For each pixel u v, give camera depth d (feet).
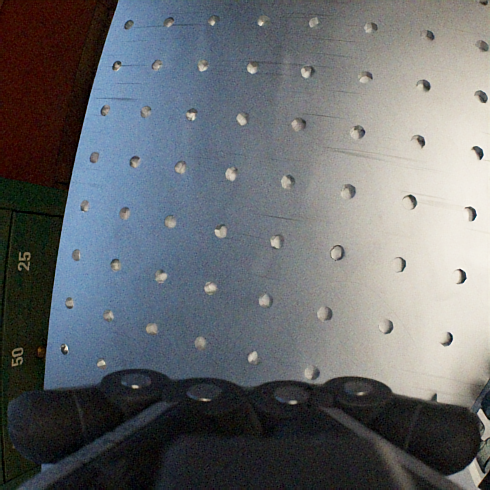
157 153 1.317
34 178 3.915
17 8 3.146
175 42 1.313
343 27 1.149
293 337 1.175
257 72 1.226
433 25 1.068
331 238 1.151
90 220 1.387
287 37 1.200
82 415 0.260
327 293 1.151
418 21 1.081
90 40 4.213
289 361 1.177
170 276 1.291
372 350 1.110
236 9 1.252
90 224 1.386
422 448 0.251
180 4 1.315
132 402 0.275
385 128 1.112
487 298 1.020
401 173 1.098
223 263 1.242
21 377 1.861
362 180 1.129
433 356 1.059
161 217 1.306
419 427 0.258
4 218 1.673
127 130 1.354
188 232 1.277
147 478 0.190
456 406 0.273
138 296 1.323
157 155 1.316
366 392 0.292
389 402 0.282
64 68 3.975
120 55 1.378
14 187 1.694
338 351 1.137
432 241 1.070
